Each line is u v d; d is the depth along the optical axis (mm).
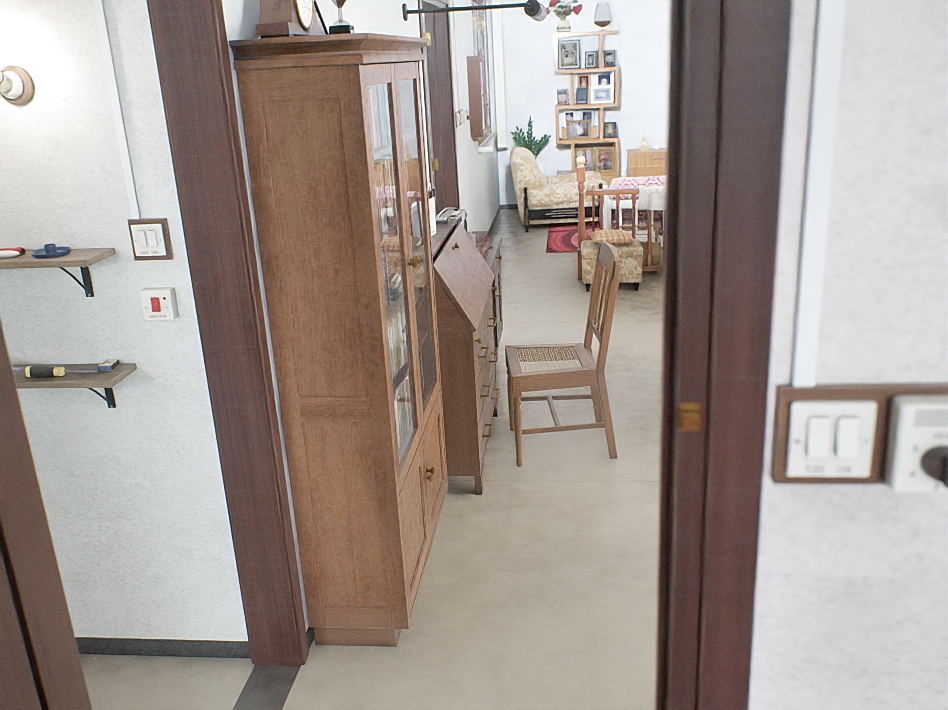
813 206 859
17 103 2286
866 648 1027
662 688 1125
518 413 3928
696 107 851
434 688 2633
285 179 2353
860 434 920
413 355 2946
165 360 2500
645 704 2523
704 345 928
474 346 3611
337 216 2371
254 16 2440
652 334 5780
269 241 2411
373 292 2428
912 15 805
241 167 2293
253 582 2673
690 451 969
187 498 2644
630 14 9910
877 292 891
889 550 983
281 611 2697
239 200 2290
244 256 2334
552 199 9196
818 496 970
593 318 4200
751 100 830
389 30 4277
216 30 2155
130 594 2783
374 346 2480
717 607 1014
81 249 2396
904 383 915
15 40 2247
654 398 4723
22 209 2396
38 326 2508
